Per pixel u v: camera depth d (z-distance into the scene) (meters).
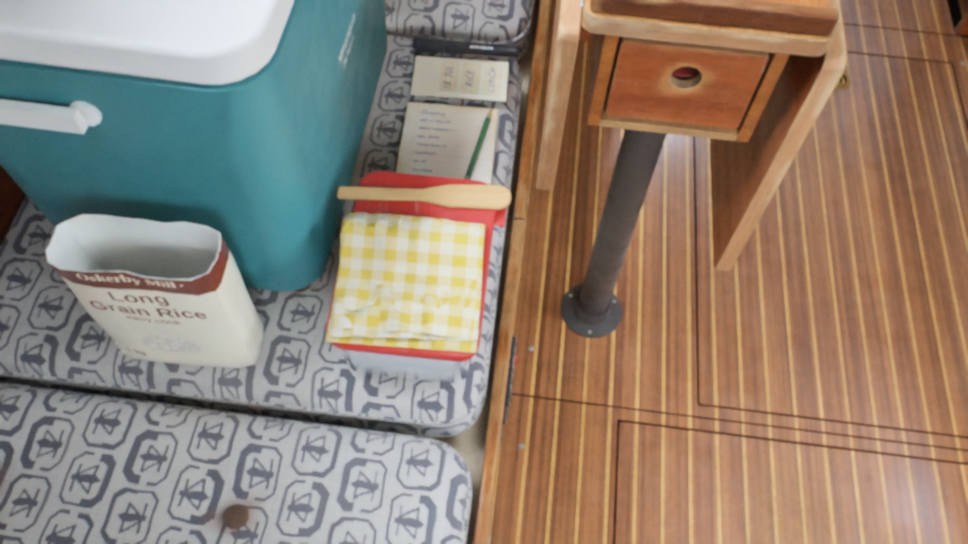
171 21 0.533
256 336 0.758
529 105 1.021
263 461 0.735
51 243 0.636
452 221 0.745
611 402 1.226
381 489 0.720
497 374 0.832
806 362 1.269
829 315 1.313
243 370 0.778
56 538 0.691
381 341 0.691
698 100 0.738
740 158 0.885
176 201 0.681
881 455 1.195
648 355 1.267
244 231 0.710
